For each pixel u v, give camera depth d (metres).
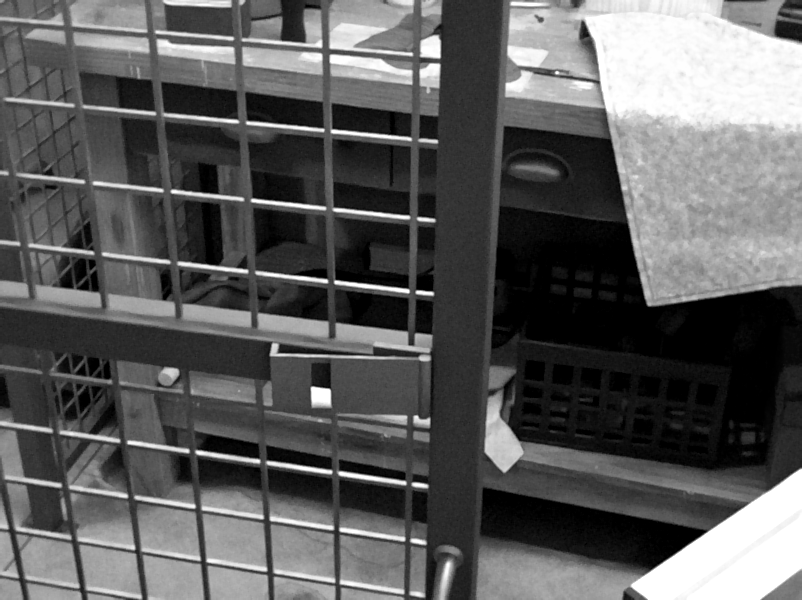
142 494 2.362
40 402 2.138
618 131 1.665
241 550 2.239
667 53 1.710
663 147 1.659
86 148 0.753
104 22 1.912
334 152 1.876
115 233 2.062
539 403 2.061
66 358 2.382
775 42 1.801
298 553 2.234
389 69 1.757
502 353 2.256
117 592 0.962
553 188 1.806
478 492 0.822
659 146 1.660
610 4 1.907
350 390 0.766
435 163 1.838
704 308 2.329
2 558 2.215
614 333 2.338
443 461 0.801
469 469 0.800
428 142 0.707
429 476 0.811
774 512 0.578
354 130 1.847
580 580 2.185
